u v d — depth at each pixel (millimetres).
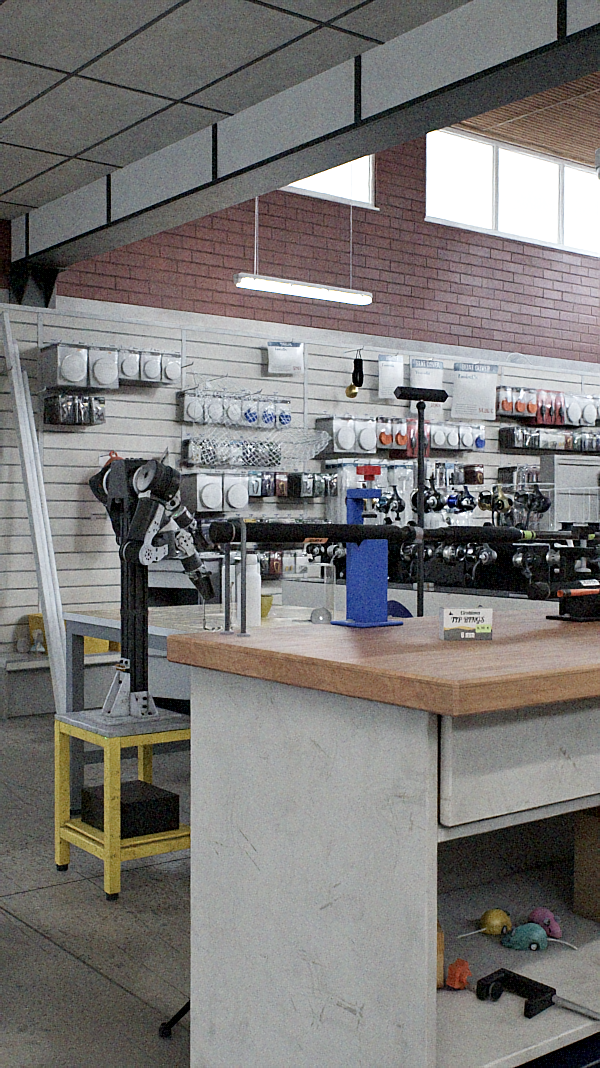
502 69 4702
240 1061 1635
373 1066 1411
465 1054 1427
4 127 6438
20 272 8493
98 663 6427
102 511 6928
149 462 3345
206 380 7194
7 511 6565
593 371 12520
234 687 1639
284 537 1761
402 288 10823
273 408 7353
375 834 1404
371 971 1412
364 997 1423
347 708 1443
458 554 4161
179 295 9359
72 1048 2360
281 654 1504
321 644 1602
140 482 3341
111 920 3103
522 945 1768
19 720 6095
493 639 1671
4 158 7001
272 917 1572
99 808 3431
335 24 5074
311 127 5693
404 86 5166
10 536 6591
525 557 3886
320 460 7927
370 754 1410
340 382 8023
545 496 4126
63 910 3180
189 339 7278
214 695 1679
